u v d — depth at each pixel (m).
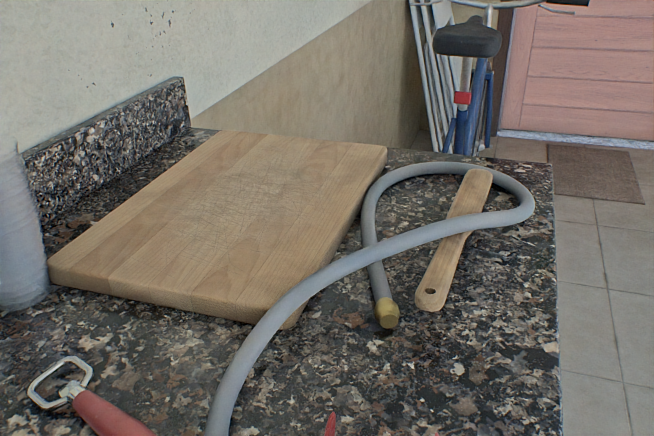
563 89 3.061
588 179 2.678
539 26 2.947
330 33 1.533
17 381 0.425
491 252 0.560
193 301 0.481
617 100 3.004
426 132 3.268
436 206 0.644
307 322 0.474
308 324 0.472
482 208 0.582
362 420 0.385
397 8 2.295
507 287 0.510
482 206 0.578
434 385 0.411
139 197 0.634
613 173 2.727
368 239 0.557
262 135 0.789
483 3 1.842
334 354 0.441
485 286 0.512
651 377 1.601
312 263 0.512
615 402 1.526
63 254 0.535
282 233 0.559
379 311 0.460
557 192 2.571
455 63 2.544
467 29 1.248
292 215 0.590
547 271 0.530
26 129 0.610
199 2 0.898
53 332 0.472
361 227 0.586
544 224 0.604
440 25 2.440
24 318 0.489
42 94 0.625
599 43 2.900
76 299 0.510
